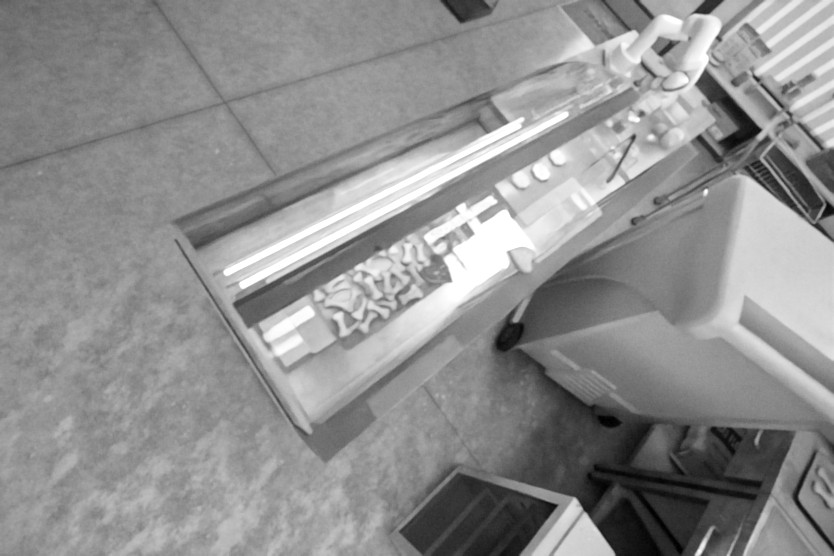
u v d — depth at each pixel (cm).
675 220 150.4
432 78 292.1
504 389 218.0
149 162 203.2
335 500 173.5
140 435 160.6
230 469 165.8
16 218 175.4
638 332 147.4
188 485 159.5
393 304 87.6
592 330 159.1
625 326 148.8
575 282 195.4
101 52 217.5
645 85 209.5
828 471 147.9
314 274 66.8
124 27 227.7
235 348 183.5
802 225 129.8
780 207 129.6
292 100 245.5
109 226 186.0
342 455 180.9
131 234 187.7
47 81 202.3
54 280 171.2
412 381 65.3
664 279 134.1
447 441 198.0
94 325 169.7
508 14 353.5
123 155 200.4
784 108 335.8
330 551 166.1
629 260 161.3
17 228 174.1
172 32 236.6
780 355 109.2
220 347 181.7
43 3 217.5
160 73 224.0
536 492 133.6
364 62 276.6
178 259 190.2
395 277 91.2
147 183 198.9
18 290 165.9
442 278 71.7
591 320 160.7
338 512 172.2
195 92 226.4
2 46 201.7
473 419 206.3
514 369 224.5
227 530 158.1
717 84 373.8
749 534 128.9
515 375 223.3
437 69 297.4
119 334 171.3
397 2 311.8
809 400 110.6
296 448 176.2
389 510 178.6
